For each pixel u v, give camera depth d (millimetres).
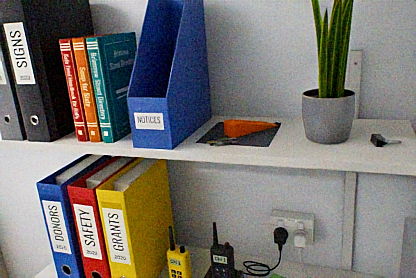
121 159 1138
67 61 854
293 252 1116
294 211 1073
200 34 927
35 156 1359
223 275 986
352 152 718
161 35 936
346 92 796
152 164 1081
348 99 734
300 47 928
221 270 985
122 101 910
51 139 926
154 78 912
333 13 696
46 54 901
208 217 1182
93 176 1030
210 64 1022
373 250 1028
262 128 881
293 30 921
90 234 975
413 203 952
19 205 1473
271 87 984
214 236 973
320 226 1060
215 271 993
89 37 843
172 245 1005
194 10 886
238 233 1162
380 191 971
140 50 847
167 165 1174
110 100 865
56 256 1049
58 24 935
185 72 854
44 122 913
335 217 1036
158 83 932
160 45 934
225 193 1133
